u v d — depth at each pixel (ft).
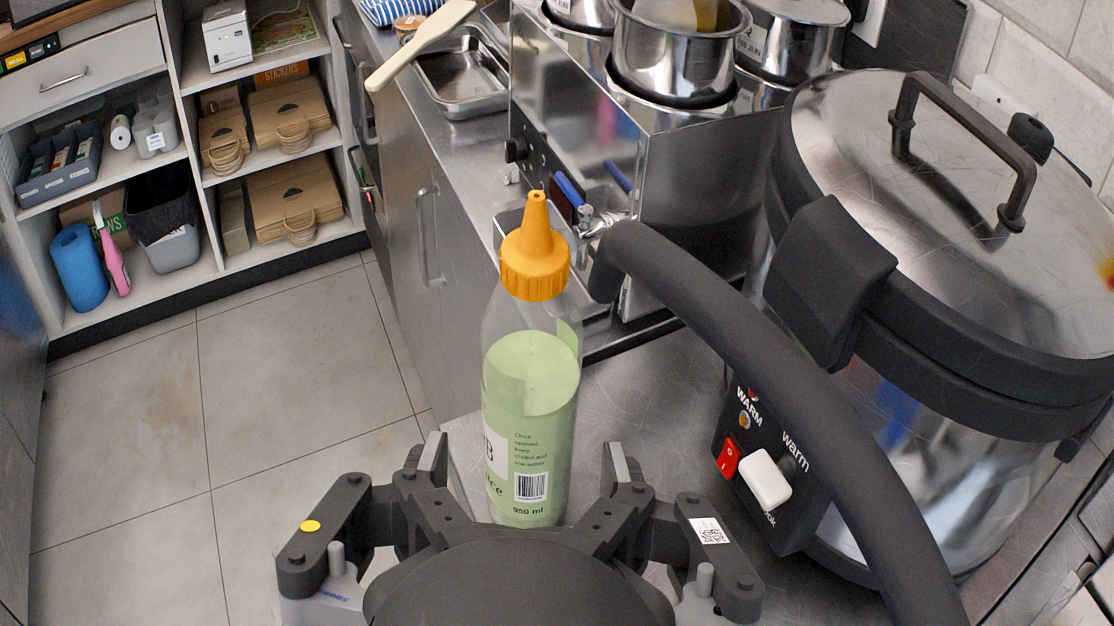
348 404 5.892
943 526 1.392
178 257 6.264
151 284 6.224
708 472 1.968
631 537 0.652
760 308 1.674
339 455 5.531
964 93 1.671
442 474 0.819
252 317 6.539
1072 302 1.096
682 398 2.152
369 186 5.409
